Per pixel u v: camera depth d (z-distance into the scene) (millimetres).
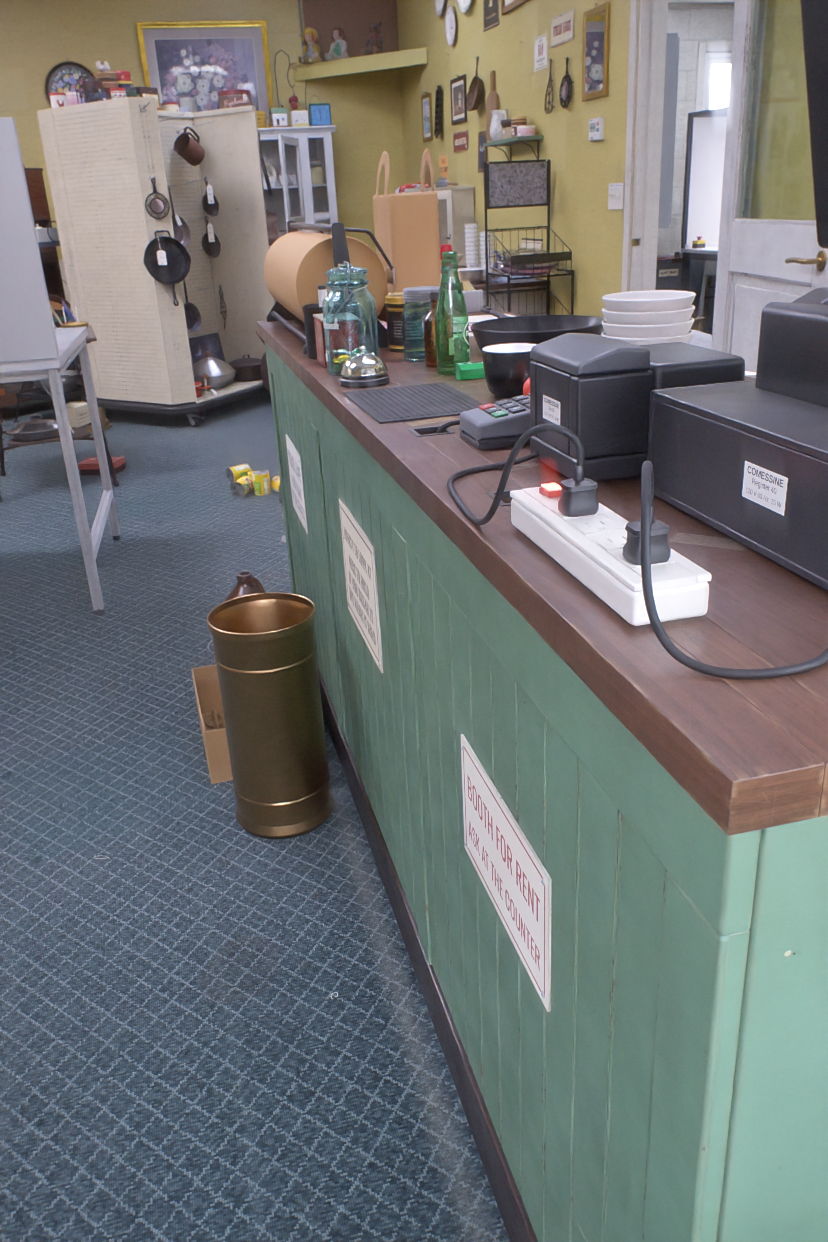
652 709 591
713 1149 657
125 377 6137
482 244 5718
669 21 7356
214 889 1949
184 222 6413
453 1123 1429
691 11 7368
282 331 2443
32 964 1779
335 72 7618
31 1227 1314
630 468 1028
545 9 5121
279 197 8097
